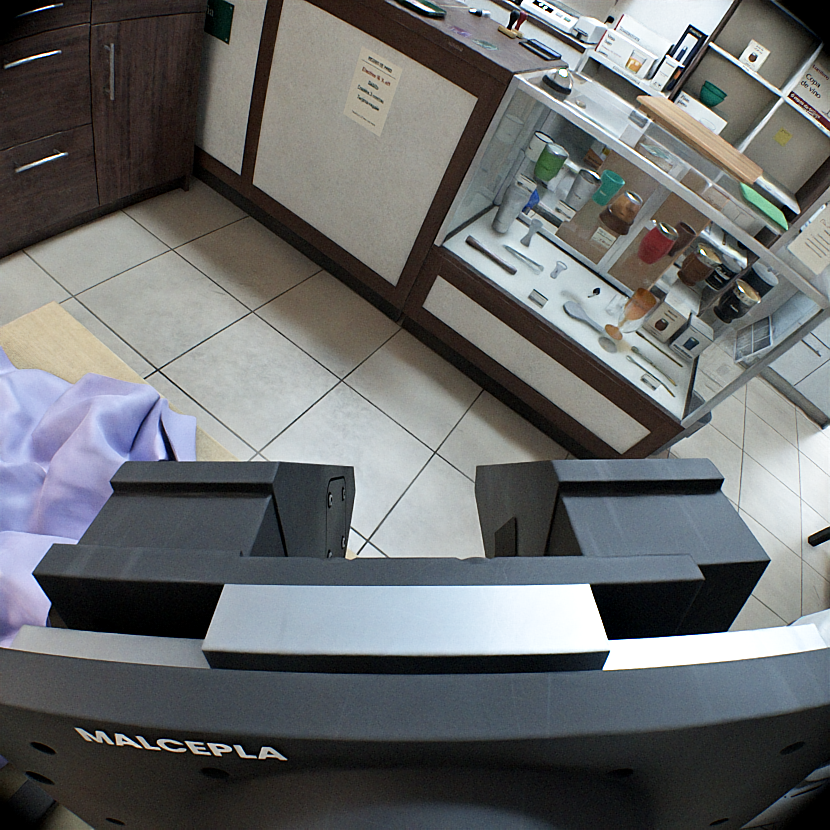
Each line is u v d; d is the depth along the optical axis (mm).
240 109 1648
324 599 51
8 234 1342
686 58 2251
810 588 1884
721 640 51
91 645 51
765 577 1820
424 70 1269
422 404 1699
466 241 1629
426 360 1834
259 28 1423
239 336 1587
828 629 1240
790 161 2360
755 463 2245
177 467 72
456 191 1427
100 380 346
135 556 55
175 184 1881
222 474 71
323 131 1540
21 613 245
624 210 1440
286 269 1850
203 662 50
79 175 1429
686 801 50
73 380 377
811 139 2239
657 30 2341
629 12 2355
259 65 1497
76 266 1514
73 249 1548
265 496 70
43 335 389
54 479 296
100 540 62
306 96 1493
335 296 1859
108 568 54
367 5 1209
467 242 1630
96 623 58
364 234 1700
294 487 82
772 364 2698
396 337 1848
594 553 60
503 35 1401
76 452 300
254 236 1897
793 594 1824
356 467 1460
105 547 57
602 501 68
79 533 306
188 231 1786
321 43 1361
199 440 389
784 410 2681
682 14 2229
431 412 1692
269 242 1907
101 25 1146
